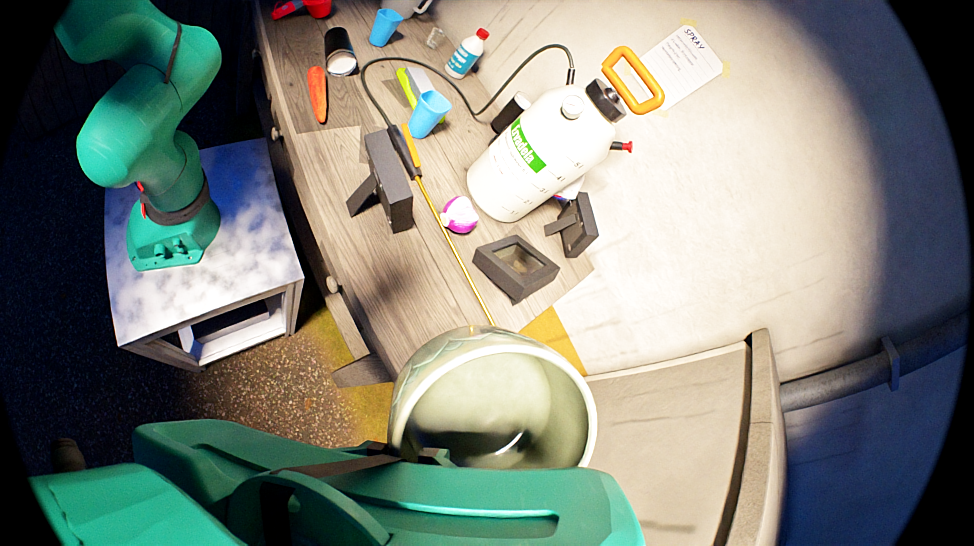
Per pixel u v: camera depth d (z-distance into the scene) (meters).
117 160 0.156
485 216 0.683
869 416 0.345
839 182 0.356
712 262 0.657
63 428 0.333
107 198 0.327
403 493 0.087
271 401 0.954
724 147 0.542
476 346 0.148
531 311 0.666
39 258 0.385
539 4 0.685
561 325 1.086
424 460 0.146
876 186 0.279
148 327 0.353
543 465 0.187
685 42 0.494
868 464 0.323
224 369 0.883
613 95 0.445
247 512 0.057
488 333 0.165
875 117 0.227
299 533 0.056
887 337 0.300
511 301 0.637
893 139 0.205
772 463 0.288
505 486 0.096
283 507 0.055
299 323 1.122
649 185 0.713
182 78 0.205
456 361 0.141
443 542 0.061
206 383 0.822
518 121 0.541
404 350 0.474
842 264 0.396
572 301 1.018
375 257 0.499
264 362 0.988
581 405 0.172
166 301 0.389
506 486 0.096
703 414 0.510
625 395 0.782
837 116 0.307
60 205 0.484
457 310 0.558
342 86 0.572
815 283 0.462
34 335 0.321
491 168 0.602
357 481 0.091
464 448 0.210
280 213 0.583
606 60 0.429
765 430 0.341
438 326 0.524
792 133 0.408
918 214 0.194
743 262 0.596
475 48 0.731
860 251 0.351
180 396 0.740
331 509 0.057
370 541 0.055
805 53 0.302
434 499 0.085
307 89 0.516
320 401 1.067
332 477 0.091
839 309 0.419
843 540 0.330
